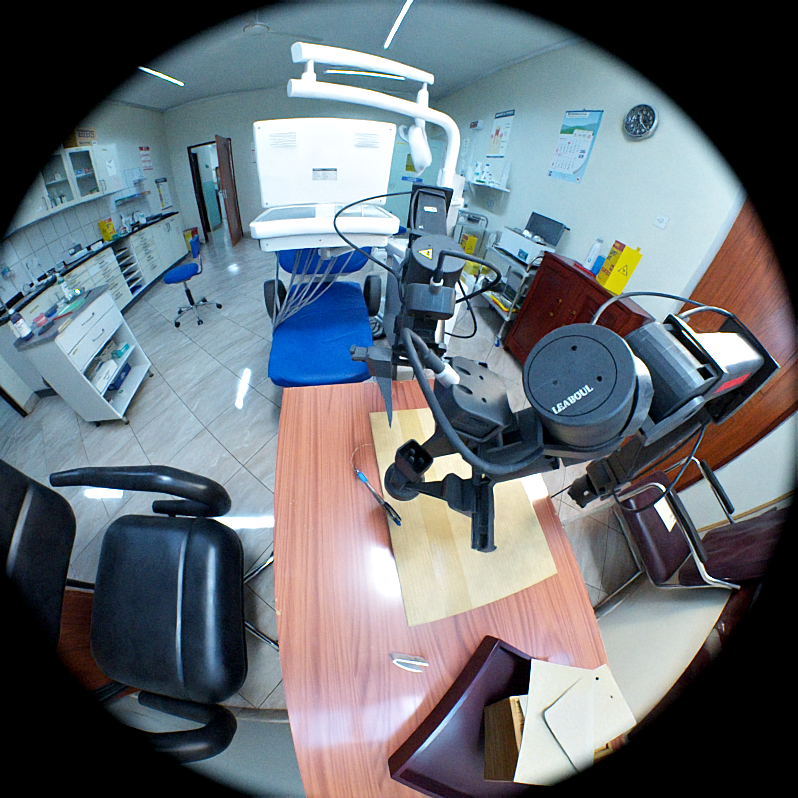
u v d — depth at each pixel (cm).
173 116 183.9
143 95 101.3
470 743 16.0
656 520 65.1
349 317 121.0
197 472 110.4
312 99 239.0
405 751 14.9
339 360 101.3
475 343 209.9
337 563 35.1
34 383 101.9
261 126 35.7
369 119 284.7
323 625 28.5
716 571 30.9
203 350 172.3
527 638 27.6
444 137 280.1
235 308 216.0
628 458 31.0
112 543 40.7
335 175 52.3
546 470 16.9
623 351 9.0
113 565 37.3
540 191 156.4
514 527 40.6
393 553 37.1
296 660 24.3
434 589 33.2
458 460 49.3
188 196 311.1
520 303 200.7
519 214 190.6
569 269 123.1
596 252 120.2
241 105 215.3
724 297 54.8
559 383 11.2
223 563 48.3
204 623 36.5
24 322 50.0
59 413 111.0
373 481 45.3
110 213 167.1
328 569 34.3
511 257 183.2
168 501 58.2
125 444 110.8
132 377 132.9
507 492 45.3
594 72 53.9
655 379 11.2
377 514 41.3
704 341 11.3
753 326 43.7
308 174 50.3
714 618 22.0
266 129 36.7
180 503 58.4
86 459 97.1
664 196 65.5
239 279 262.7
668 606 44.5
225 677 30.4
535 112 120.3
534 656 25.4
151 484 41.5
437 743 16.4
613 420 9.2
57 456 90.7
